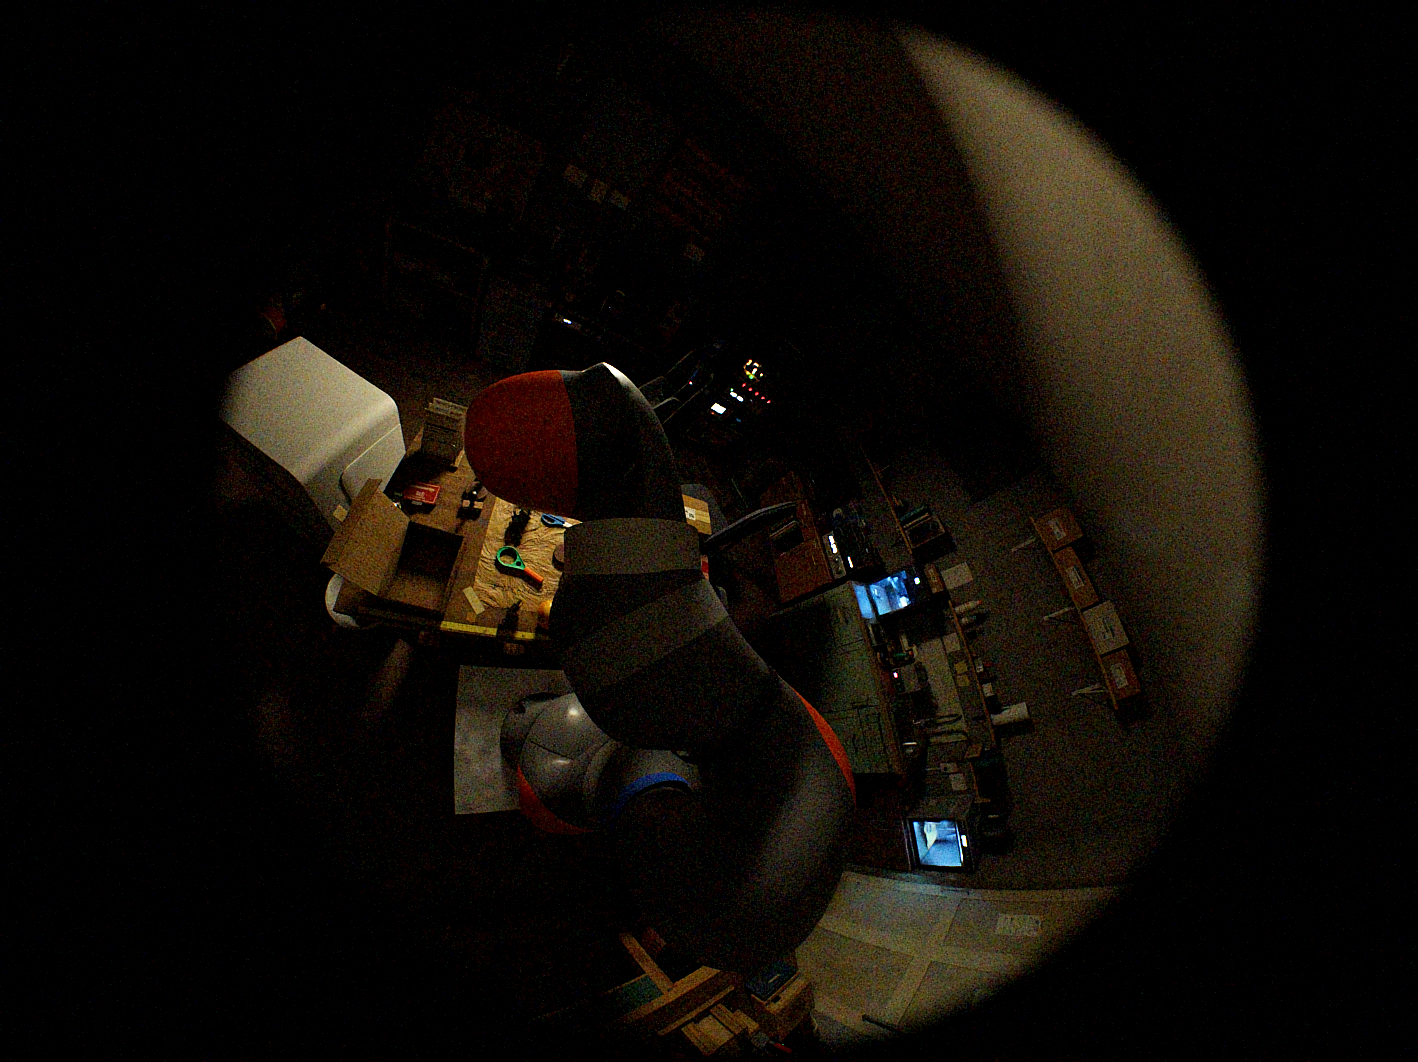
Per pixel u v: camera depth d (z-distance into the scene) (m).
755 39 0.425
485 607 0.613
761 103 0.876
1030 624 1.445
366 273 0.957
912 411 2.455
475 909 0.514
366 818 0.462
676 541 0.204
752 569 2.722
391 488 0.538
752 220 1.664
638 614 0.169
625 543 0.179
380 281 1.080
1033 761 1.163
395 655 0.830
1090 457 0.925
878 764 1.486
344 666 0.658
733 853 0.132
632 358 2.579
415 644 0.772
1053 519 1.324
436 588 0.543
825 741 0.218
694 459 2.932
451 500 0.651
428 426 0.587
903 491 2.394
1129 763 0.748
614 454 0.238
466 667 0.580
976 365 1.749
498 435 0.176
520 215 1.303
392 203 0.783
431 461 0.635
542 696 0.651
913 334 2.556
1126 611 1.012
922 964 0.526
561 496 0.228
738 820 0.153
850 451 2.923
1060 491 1.443
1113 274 0.328
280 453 0.321
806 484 2.744
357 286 0.984
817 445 3.294
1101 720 0.955
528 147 0.955
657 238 1.716
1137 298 0.306
